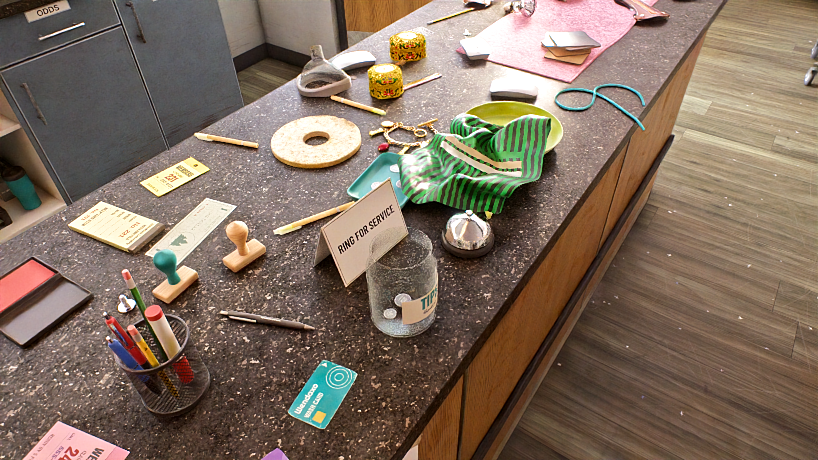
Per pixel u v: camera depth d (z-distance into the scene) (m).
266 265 0.854
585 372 1.753
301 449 0.631
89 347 0.745
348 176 1.024
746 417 1.626
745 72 3.257
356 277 0.829
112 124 2.314
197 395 0.683
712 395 1.682
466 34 1.494
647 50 1.399
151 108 2.437
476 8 1.643
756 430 1.595
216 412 0.668
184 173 1.040
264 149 1.099
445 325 0.759
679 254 2.138
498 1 1.682
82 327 0.771
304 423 0.655
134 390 0.694
